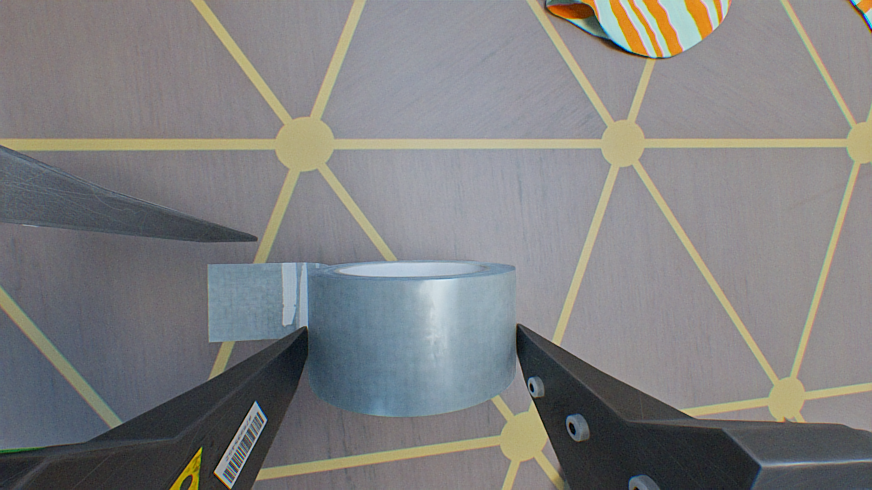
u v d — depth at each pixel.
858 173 0.223
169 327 0.160
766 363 0.212
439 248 0.179
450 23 0.180
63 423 0.153
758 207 0.211
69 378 0.153
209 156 0.162
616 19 0.189
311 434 0.170
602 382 0.083
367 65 0.173
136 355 0.157
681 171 0.202
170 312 0.160
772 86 0.212
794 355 0.215
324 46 0.170
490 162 0.184
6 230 0.149
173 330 0.160
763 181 0.211
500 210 0.185
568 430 0.084
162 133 0.159
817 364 0.218
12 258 0.150
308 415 0.169
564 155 0.190
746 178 0.209
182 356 0.160
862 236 0.223
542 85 0.188
